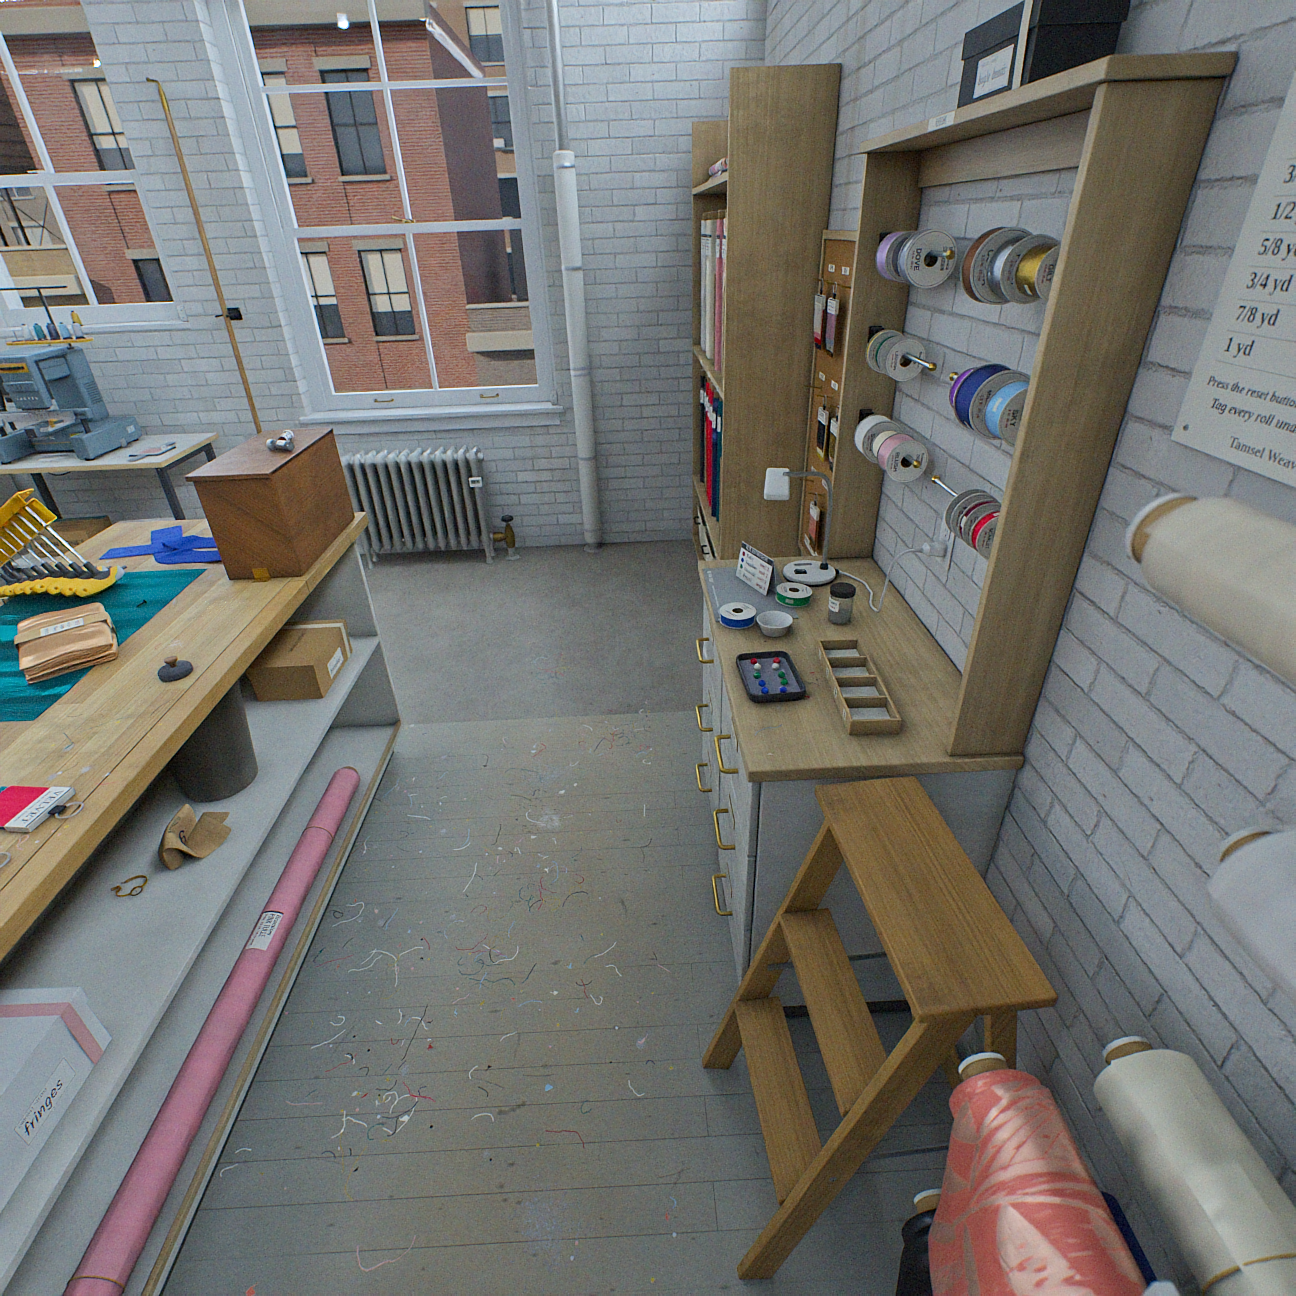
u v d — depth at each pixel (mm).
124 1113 1484
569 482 4188
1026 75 968
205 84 3202
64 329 3507
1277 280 746
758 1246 1246
